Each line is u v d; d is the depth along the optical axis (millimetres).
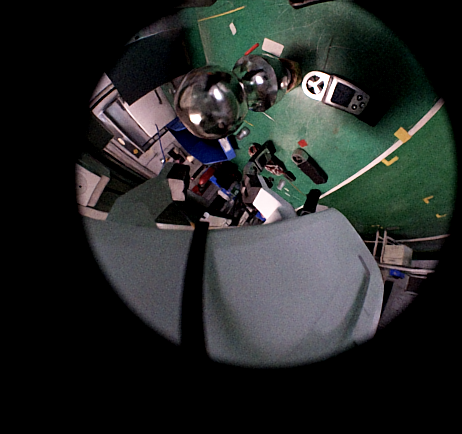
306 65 107
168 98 404
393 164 615
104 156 145
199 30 88
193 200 833
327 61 88
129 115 956
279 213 56
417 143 351
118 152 1012
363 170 187
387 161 646
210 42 114
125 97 124
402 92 53
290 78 112
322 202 1991
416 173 463
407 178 563
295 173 361
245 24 76
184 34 94
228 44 114
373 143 134
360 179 1013
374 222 1396
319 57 89
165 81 239
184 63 176
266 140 307
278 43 94
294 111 186
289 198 591
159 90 337
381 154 135
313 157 256
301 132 218
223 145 360
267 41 95
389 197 859
